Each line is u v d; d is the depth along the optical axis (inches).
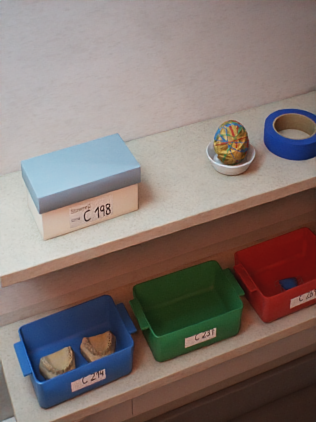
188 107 52.95
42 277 53.78
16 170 49.25
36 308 54.73
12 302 53.59
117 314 51.64
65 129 49.51
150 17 48.70
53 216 43.10
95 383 49.04
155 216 45.20
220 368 64.33
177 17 49.54
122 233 43.97
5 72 46.07
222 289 54.96
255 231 60.88
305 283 53.51
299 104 55.50
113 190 44.08
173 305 55.15
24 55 46.13
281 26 53.41
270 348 66.03
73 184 42.88
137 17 48.30
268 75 54.76
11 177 48.60
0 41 45.11
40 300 54.57
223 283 54.66
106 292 56.58
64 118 49.14
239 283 56.21
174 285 54.98
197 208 45.77
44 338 51.76
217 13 50.72
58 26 46.28
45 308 55.08
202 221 45.81
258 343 52.84
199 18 50.29
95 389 49.39
